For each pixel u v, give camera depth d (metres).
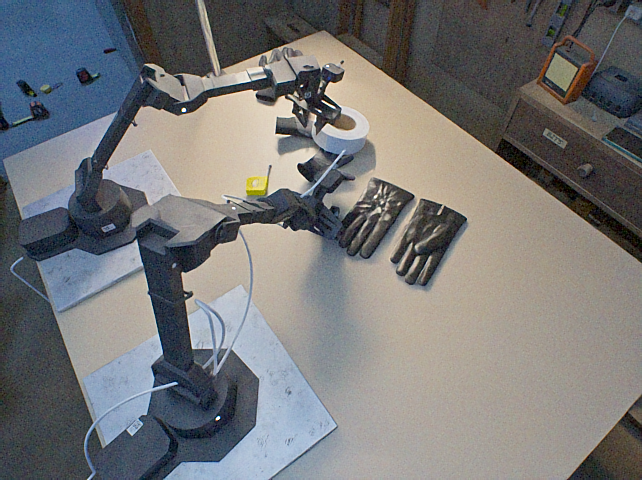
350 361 0.813
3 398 1.560
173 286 0.489
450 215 1.004
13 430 1.493
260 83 0.845
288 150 1.160
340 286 0.910
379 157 1.140
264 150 1.162
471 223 1.005
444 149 1.156
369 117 1.239
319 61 1.414
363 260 0.948
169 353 0.589
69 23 3.229
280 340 0.840
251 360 0.804
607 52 1.166
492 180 1.086
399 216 1.020
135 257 0.945
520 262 0.939
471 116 1.731
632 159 0.989
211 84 0.826
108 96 2.655
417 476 0.696
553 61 1.088
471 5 1.449
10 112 2.583
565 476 0.690
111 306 0.888
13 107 2.612
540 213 1.021
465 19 1.500
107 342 0.841
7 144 2.406
